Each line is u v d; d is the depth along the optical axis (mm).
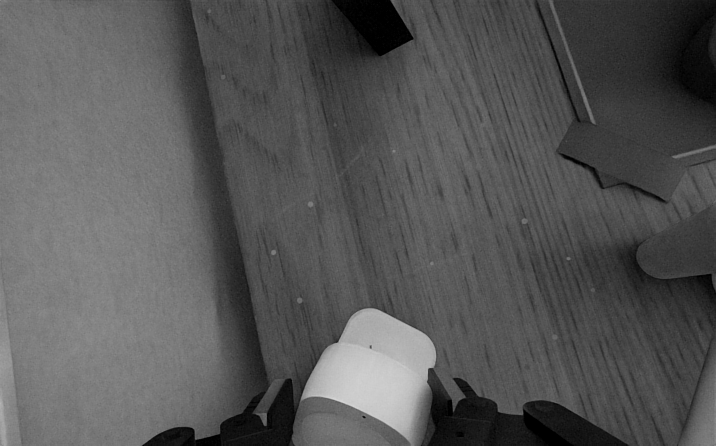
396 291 191
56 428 119
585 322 174
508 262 183
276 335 199
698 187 172
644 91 178
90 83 171
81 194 150
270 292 202
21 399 111
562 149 182
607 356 171
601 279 175
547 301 178
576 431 96
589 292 175
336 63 208
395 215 194
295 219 204
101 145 168
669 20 179
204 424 184
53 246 133
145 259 175
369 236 196
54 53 156
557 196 182
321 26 212
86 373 133
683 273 148
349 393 133
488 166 189
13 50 139
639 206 175
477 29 196
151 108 211
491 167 188
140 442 147
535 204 183
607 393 170
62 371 125
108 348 144
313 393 136
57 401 121
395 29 185
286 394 147
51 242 133
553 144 184
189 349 188
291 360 196
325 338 195
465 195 189
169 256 193
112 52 192
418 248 191
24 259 123
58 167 144
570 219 180
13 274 118
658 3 181
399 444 132
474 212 188
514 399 176
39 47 150
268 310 201
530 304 179
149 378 159
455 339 183
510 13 194
